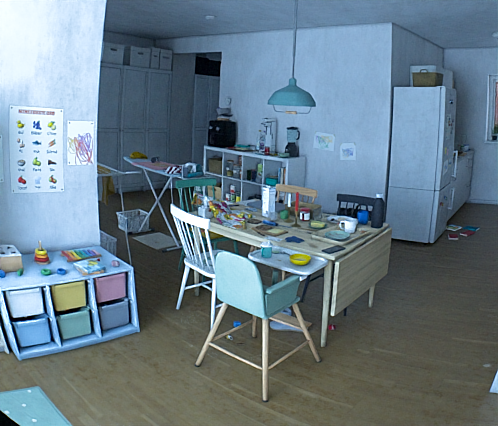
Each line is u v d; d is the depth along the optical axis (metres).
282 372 1.903
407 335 2.319
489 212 5.505
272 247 2.448
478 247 4.045
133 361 1.794
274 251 2.380
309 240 2.544
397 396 1.600
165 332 2.233
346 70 5.137
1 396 1.001
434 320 2.499
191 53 6.894
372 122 4.857
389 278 3.409
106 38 6.508
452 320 2.456
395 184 4.635
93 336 1.901
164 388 1.586
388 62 4.835
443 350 2.046
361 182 4.830
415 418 1.367
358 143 4.923
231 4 4.330
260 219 2.994
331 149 5.117
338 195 3.385
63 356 1.620
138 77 6.381
